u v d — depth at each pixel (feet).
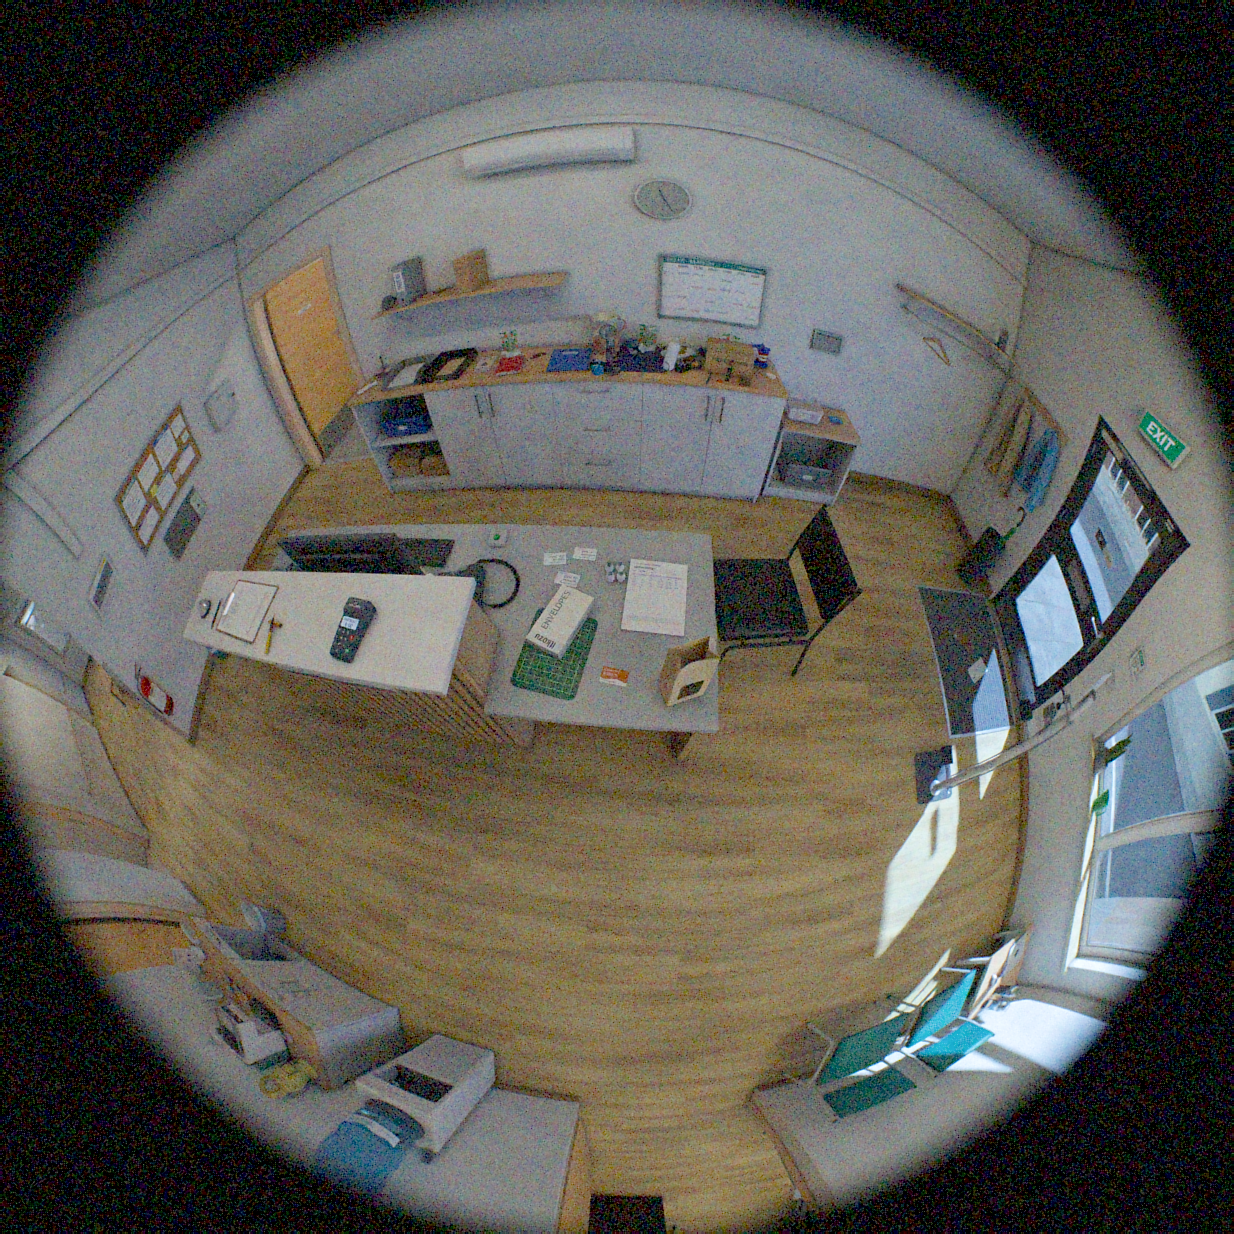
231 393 5.777
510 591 4.962
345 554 3.709
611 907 5.100
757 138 2.445
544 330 7.215
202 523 6.230
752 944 4.655
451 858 5.419
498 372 6.781
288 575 3.716
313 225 3.314
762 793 5.932
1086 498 3.365
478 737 5.970
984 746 5.878
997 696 6.391
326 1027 1.638
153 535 4.253
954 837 5.044
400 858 5.341
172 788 4.918
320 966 3.794
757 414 7.006
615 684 4.352
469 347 7.512
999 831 4.803
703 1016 3.981
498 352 7.461
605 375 6.671
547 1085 2.968
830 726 6.431
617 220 4.983
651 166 3.743
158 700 4.307
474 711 4.826
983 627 7.291
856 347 6.505
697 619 4.737
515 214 4.783
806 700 6.693
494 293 6.399
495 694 4.301
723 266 5.626
